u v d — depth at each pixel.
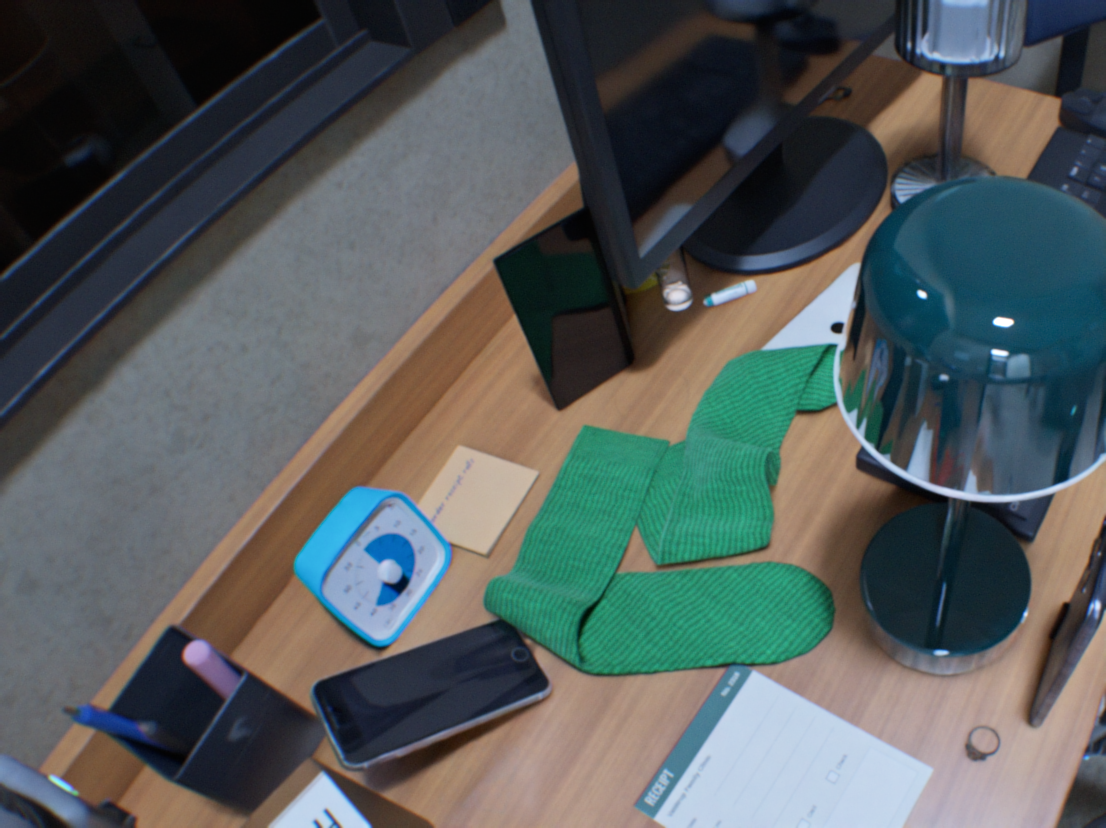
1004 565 0.541
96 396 0.438
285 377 0.562
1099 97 0.832
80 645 0.472
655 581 0.578
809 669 0.546
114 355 0.440
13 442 0.399
